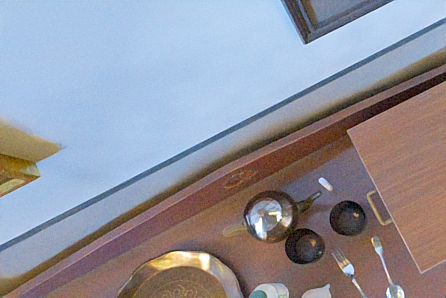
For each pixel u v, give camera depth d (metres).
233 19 0.715
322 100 1.118
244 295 1.166
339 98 1.157
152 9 0.619
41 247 1.044
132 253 1.191
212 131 0.982
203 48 0.738
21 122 0.677
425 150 1.121
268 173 1.218
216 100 0.887
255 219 1.094
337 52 0.960
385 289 1.168
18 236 0.951
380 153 1.119
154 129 0.866
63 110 0.700
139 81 0.730
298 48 0.874
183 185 1.138
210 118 0.933
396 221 1.080
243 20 0.729
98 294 1.167
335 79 1.057
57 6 0.544
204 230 1.205
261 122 1.057
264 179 1.237
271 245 1.195
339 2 0.792
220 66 0.801
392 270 1.180
